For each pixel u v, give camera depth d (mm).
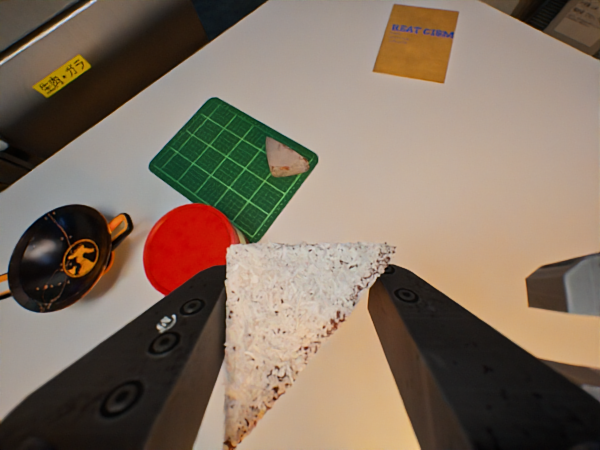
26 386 386
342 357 356
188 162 480
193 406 64
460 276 374
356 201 426
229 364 85
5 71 461
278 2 599
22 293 365
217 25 1712
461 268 377
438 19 528
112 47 549
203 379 71
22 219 480
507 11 985
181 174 473
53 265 402
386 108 478
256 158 468
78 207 398
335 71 517
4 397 384
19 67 471
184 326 73
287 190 442
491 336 68
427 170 431
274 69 535
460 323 72
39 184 502
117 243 385
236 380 84
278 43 557
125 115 536
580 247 370
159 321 75
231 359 86
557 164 412
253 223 429
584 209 386
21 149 524
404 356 72
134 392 54
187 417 61
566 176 405
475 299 363
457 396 52
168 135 508
